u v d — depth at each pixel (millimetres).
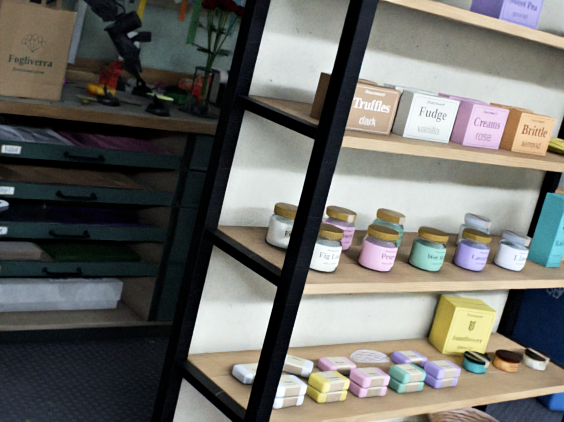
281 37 2137
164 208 3463
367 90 1939
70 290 3428
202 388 2136
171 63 4029
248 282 2329
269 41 2121
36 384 3038
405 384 2357
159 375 3335
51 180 3186
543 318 4000
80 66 3771
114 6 3138
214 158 2125
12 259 3222
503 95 2667
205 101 3876
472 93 2586
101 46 3806
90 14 3730
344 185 2412
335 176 2383
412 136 2067
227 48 4173
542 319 4006
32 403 2908
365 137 1899
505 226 2880
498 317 3023
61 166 3410
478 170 2712
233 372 2217
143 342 3585
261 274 1979
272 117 1970
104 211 3479
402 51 2375
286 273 1908
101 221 3347
